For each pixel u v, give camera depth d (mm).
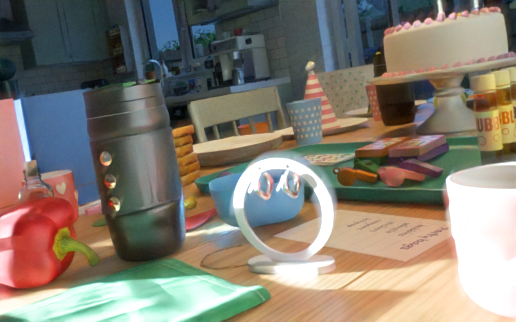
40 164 802
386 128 1130
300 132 1086
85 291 411
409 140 743
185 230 503
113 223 477
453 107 927
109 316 353
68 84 5329
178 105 3781
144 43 5140
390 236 426
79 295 405
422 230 427
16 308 413
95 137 471
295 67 3645
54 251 450
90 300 390
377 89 1167
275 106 1560
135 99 461
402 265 363
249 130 1823
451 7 9467
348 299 325
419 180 579
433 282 328
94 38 5200
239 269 413
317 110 1076
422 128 950
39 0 4838
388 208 511
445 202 483
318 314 312
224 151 992
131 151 458
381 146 734
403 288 327
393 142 751
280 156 913
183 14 4645
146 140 462
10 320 374
